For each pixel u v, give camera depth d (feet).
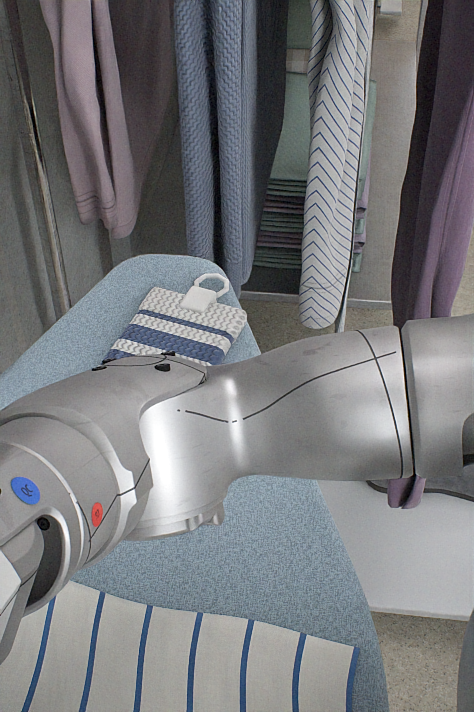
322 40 2.562
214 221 3.113
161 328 2.398
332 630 1.847
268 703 1.740
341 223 3.021
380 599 4.705
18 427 1.105
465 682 1.237
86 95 2.714
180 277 2.610
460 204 2.949
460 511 5.072
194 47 2.621
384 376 1.267
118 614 1.873
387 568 4.830
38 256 4.618
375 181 6.470
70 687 1.770
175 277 2.610
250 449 1.351
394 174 6.525
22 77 3.570
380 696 1.757
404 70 7.550
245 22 2.689
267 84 3.635
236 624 1.854
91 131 2.791
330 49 2.509
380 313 6.796
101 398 1.189
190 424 1.286
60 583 1.036
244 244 3.261
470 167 2.859
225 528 2.020
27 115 3.677
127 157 3.181
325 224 2.912
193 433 1.290
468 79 2.824
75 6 2.536
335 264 3.096
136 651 1.817
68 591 1.912
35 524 0.987
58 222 4.896
